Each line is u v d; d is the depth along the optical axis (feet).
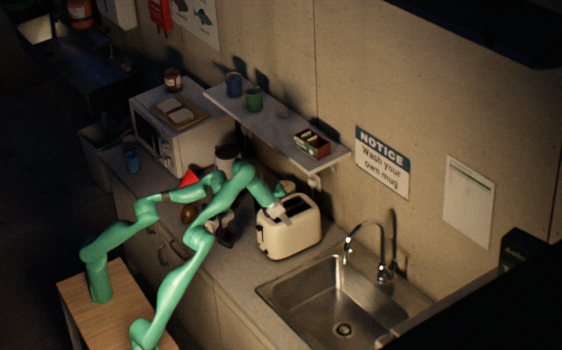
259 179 10.690
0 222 18.155
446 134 9.476
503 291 4.130
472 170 9.294
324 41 10.945
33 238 17.568
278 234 11.617
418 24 9.216
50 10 21.165
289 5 11.367
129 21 16.180
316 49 11.180
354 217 11.892
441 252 10.374
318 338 11.337
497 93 8.542
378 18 9.790
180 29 14.748
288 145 11.582
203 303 13.012
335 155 11.258
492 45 6.132
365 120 10.779
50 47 19.894
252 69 12.954
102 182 18.387
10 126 21.368
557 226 8.478
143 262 15.117
